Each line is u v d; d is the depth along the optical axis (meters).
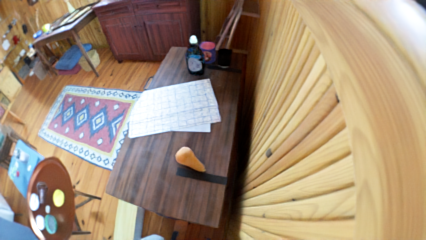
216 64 0.927
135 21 1.184
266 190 0.366
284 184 0.272
